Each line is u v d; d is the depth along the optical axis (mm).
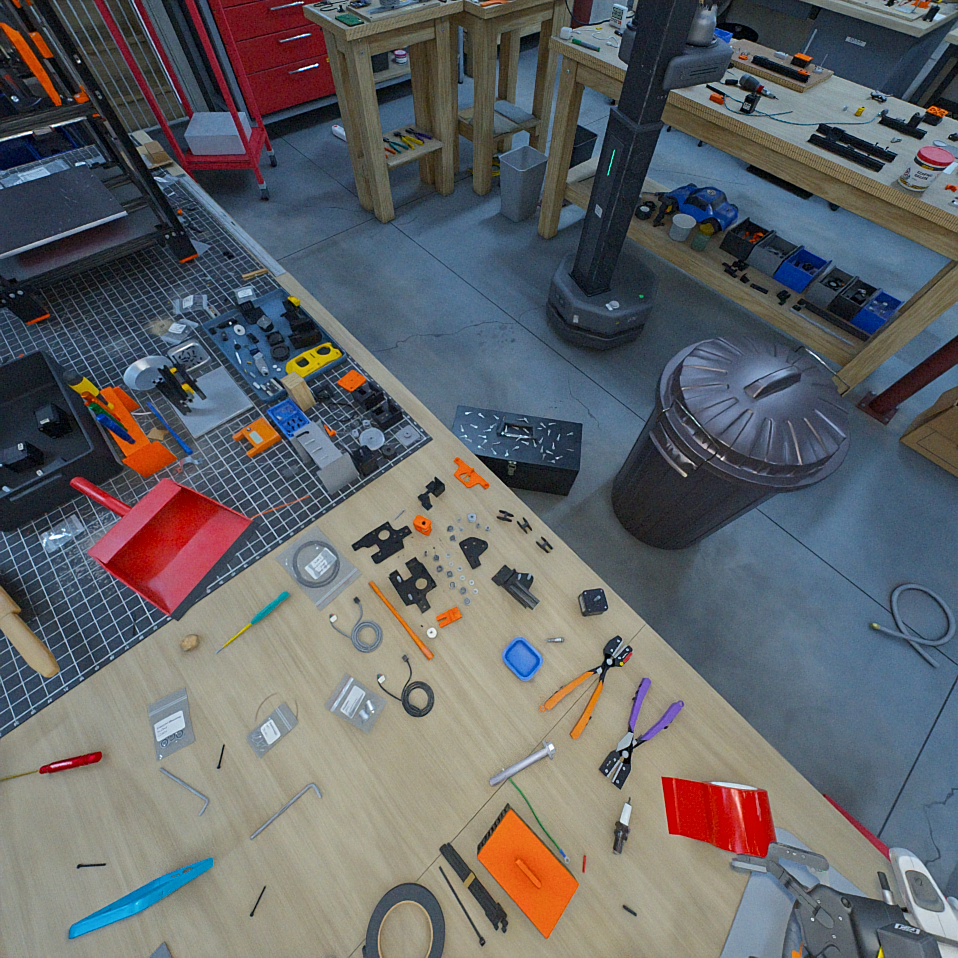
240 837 640
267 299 1182
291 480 925
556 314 2153
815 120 1575
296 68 2823
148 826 642
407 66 3323
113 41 2888
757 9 3060
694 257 2102
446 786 678
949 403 1790
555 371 2113
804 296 1983
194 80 2966
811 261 2082
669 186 2968
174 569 822
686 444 1129
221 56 2558
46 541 841
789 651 1517
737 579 1637
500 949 592
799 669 1489
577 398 2036
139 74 2160
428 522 852
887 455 1938
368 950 580
